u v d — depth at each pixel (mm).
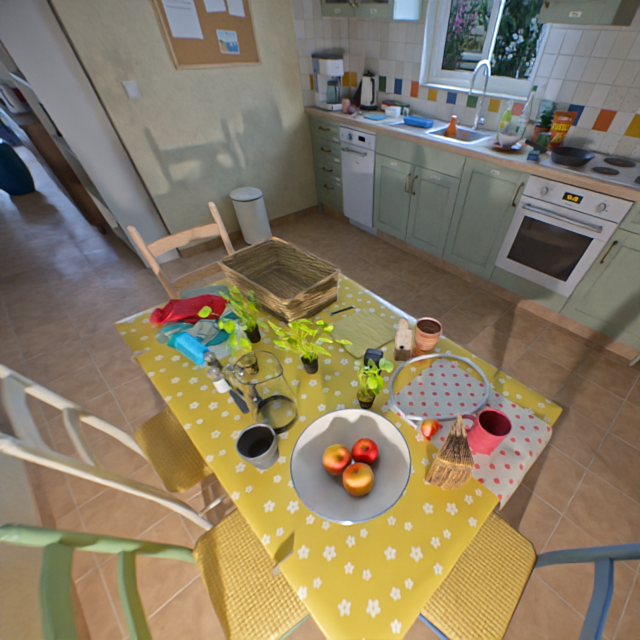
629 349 1971
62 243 2833
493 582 812
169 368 878
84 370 1839
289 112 2625
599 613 586
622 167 1690
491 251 2217
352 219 3183
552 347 2067
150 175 2218
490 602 784
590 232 1696
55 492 1371
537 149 1853
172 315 983
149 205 2349
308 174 3082
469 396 836
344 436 702
